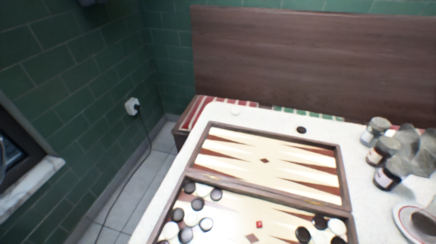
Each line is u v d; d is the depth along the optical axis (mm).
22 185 823
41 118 812
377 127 547
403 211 443
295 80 1145
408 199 475
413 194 484
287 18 981
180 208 451
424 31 863
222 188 492
